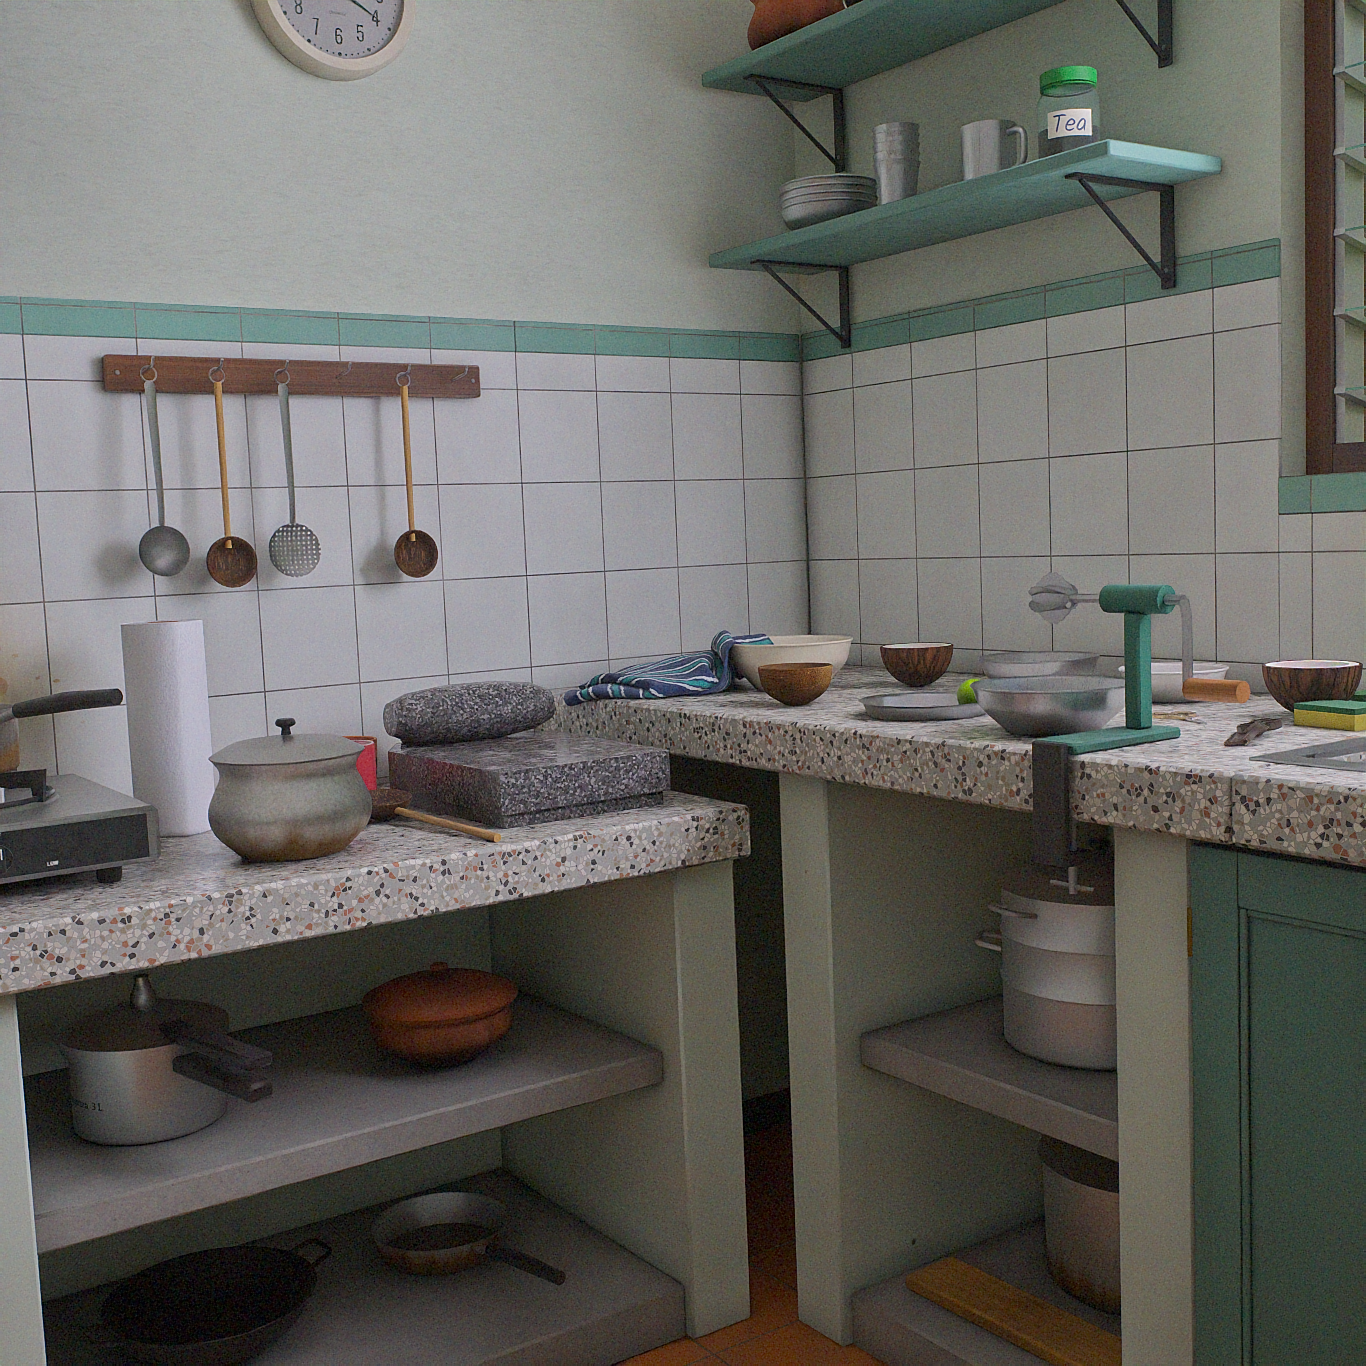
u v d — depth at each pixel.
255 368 2.286
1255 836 1.479
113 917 1.655
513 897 1.927
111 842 1.760
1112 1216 2.032
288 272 2.337
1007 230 2.458
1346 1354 1.491
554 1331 2.071
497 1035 2.130
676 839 2.060
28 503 2.140
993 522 2.525
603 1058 2.156
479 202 2.507
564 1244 2.325
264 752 1.845
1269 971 1.524
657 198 2.697
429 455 2.472
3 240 2.112
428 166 2.454
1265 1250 1.556
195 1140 1.916
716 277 2.776
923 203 2.267
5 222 2.112
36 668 2.157
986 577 2.548
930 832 2.182
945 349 2.579
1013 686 1.930
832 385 2.817
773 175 2.834
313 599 2.377
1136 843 1.652
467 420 2.506
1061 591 1.805
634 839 2.023
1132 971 1.672
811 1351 2.139
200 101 2.250
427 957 2.528
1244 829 1.488
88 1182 1.801
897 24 2.385
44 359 2.141
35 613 2.153
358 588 2.417
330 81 2.357
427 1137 1.978
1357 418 2.098
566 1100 2.092
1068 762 1.660
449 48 2.463
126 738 2.231
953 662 2.627
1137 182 2.141
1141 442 2.273
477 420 2.516
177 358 2.222
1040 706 1.767
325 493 2.379
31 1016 2.187
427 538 2.421
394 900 1.836
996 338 2.485
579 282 2.619
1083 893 1.928
